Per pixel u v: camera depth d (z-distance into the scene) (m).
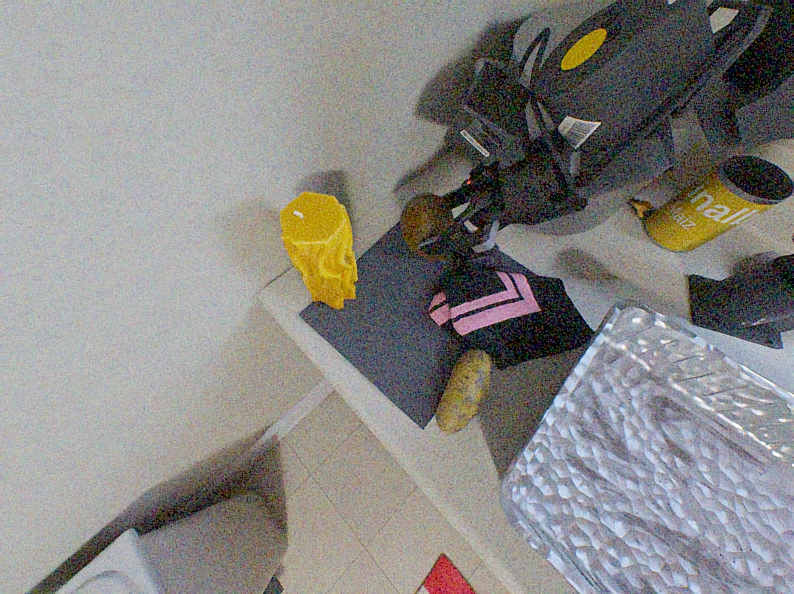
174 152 0.208
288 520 1.029
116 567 0.509
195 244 0.274
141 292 0.268
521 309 0.362
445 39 0.320
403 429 0.324
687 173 0.449
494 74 0.228
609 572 0.271
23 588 0.509
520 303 0.365
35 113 0.151
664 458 0.310
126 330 0.286
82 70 0.152
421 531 1.016
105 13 0.145
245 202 0.281
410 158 0.437
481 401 0.312
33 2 0.129
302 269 0.286
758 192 0.361
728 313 0.355
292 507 1.045
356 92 0.284
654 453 0.312
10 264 0.186
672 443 0.316
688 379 0.325
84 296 0.234
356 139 0.329
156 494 0.652
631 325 0.333
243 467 1.042
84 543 0.560
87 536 0.548
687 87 0.148
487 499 0.297
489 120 0.210
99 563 0.511
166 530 0.617
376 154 0.373
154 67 0.171
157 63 0.170
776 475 0.304
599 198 0.347
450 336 0.356
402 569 0.974
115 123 0.175
